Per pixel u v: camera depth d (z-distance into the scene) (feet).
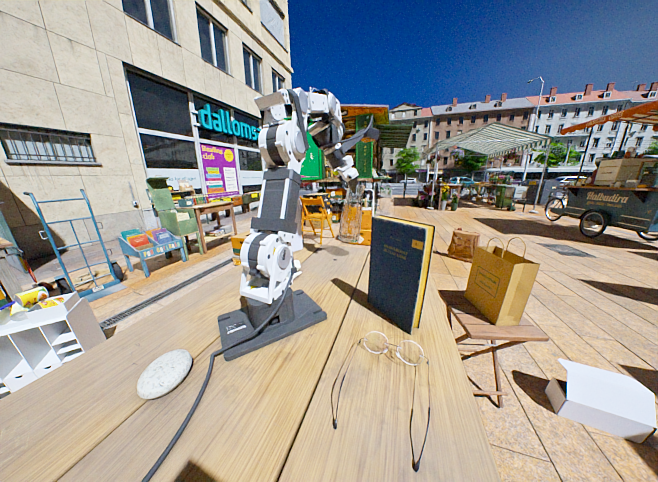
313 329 1.229
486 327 2.356
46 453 0.584
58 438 0.628
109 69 12.057
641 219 7.749
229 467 0.581
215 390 0.841
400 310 1.181
